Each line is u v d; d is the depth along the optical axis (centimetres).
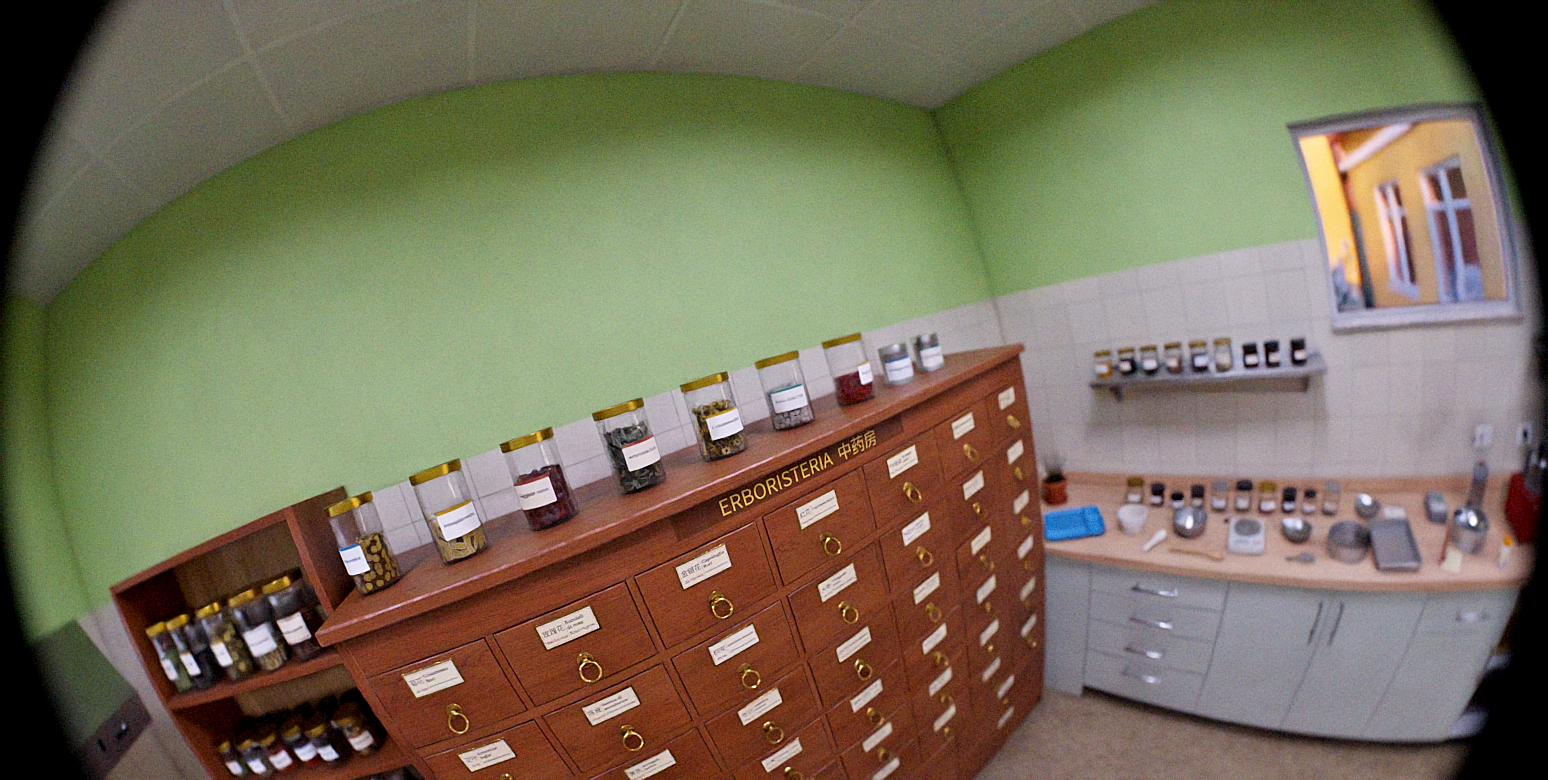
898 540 108.4
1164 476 156.8
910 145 189.1
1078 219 163.0
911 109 192.9
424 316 91.9
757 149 144.4
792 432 106.1
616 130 118.3
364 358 83.0
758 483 88.5
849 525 100.1
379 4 46.0
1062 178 161.6
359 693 67.3
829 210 159.9
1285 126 65.5
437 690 53.9
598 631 70.6
